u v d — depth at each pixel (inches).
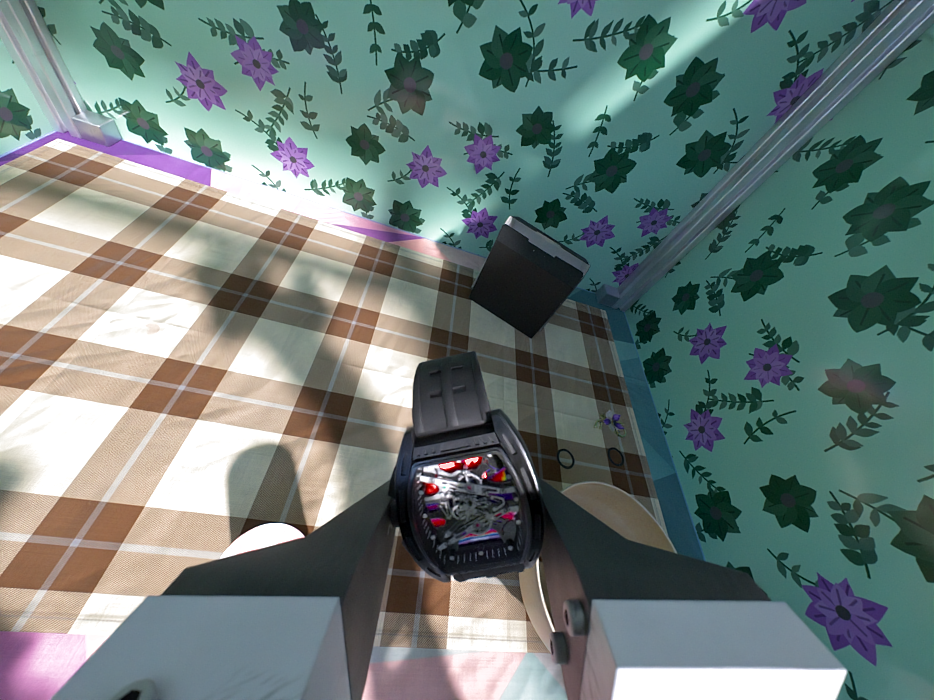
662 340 27.45
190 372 16.58
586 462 21.23
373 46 19.34
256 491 14.67
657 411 26.15
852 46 18.02
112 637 2.26
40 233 18.13
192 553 12.87
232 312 19.17
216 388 16.55
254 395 16.95
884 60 17.41
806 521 16.14
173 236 20.80
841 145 18.72
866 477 14.62
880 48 17.06
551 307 23.04
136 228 20.26
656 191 24.97
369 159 24.33
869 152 17.42
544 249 25.18
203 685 2.01
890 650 12.87
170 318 17.80
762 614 2.44
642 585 2.75
